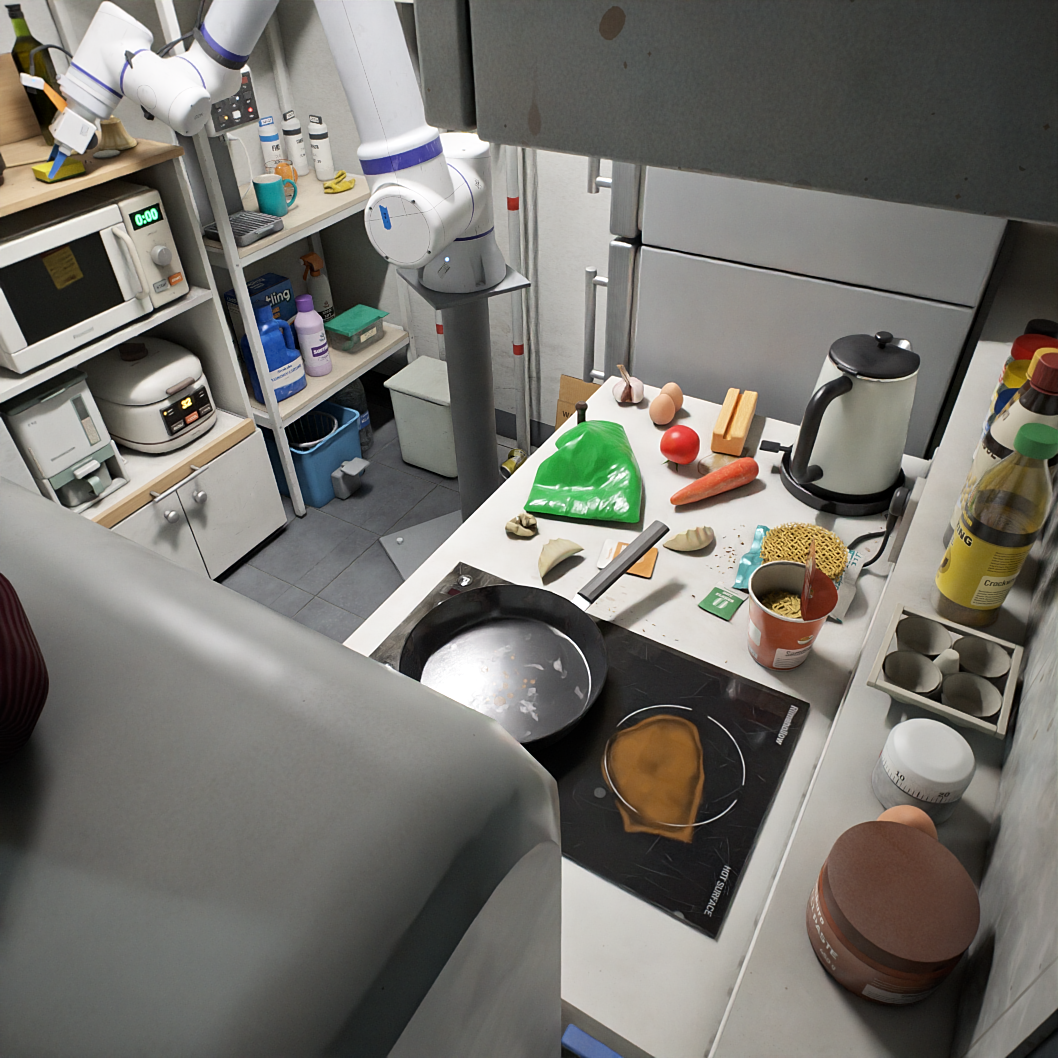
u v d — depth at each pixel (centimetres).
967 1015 49.9
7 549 28.7
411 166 146.4
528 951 26.4
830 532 107.5
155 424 205.1
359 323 260.9
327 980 17.8
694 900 75.6
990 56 18.8
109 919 18.6
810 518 118.1
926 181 20.9
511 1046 28.7
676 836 80.4
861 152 21.3
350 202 232.5
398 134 144.4
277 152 241.0
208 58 163.2
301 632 27.0
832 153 21.7
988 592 73.9
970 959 53.9
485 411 202.1
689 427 126.0
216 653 24.8
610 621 103.5
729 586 107.6
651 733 89.7
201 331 214.2
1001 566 71.8
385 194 148.6
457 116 26.9
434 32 25.6
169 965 17.8
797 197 121.7
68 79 156.5
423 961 19.1
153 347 211.4
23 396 176.3
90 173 167.0
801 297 130.0
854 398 109.3
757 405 145.4
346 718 22.8
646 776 85.6
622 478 121.2
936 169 20.6
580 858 79.0
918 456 135.1
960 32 18.8
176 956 17.9
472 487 216.3
